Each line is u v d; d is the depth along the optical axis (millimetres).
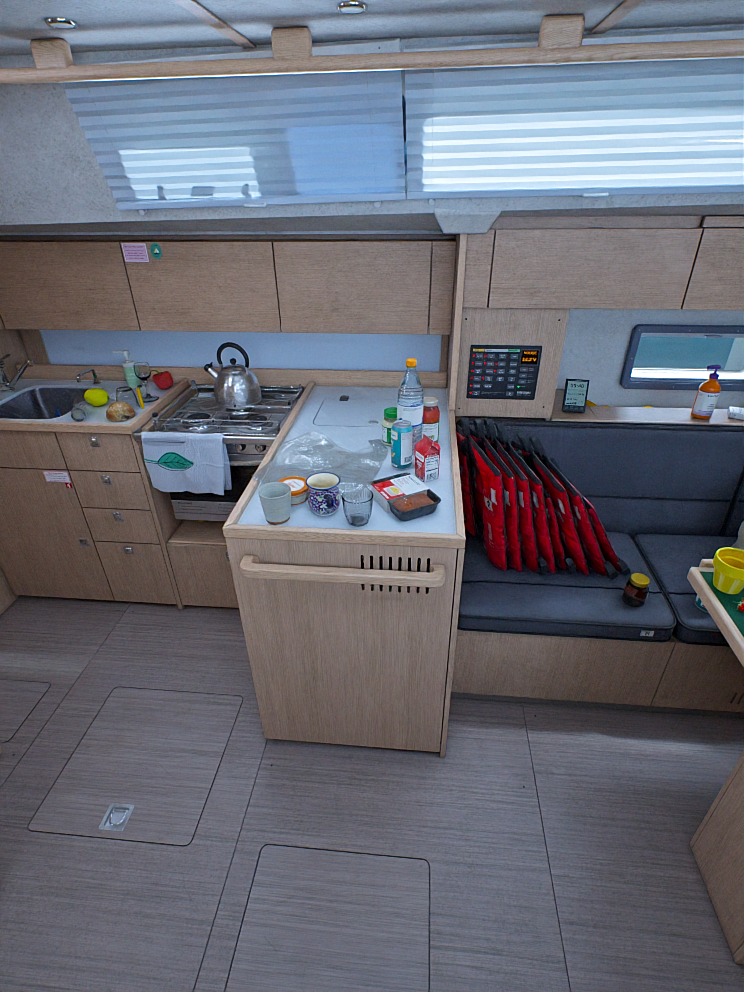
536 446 1689
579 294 1776
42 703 1995
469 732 1872
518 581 1870
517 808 1645
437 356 2328
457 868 1505
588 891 1453
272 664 1625
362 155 1484
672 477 2028
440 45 1265
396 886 1468
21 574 2401
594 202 1523
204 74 1228
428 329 2271
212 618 2370
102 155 1564
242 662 2153
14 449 2049
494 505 1731
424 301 2044
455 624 1467
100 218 1735
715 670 1801
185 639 2264
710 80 1259
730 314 2147
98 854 1546
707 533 2129
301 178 1544
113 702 1995
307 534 1348
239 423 2109
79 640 2266
